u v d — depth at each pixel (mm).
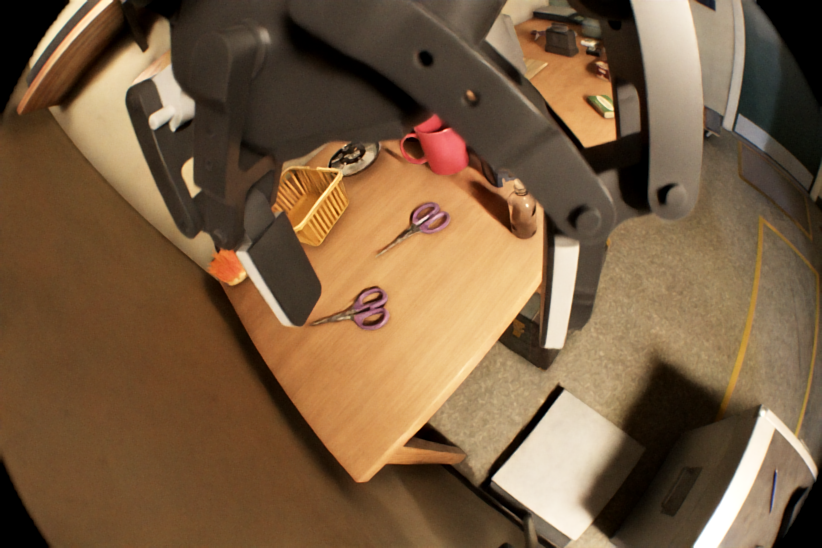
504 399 1161
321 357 473
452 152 536
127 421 155
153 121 60
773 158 1051
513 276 443
